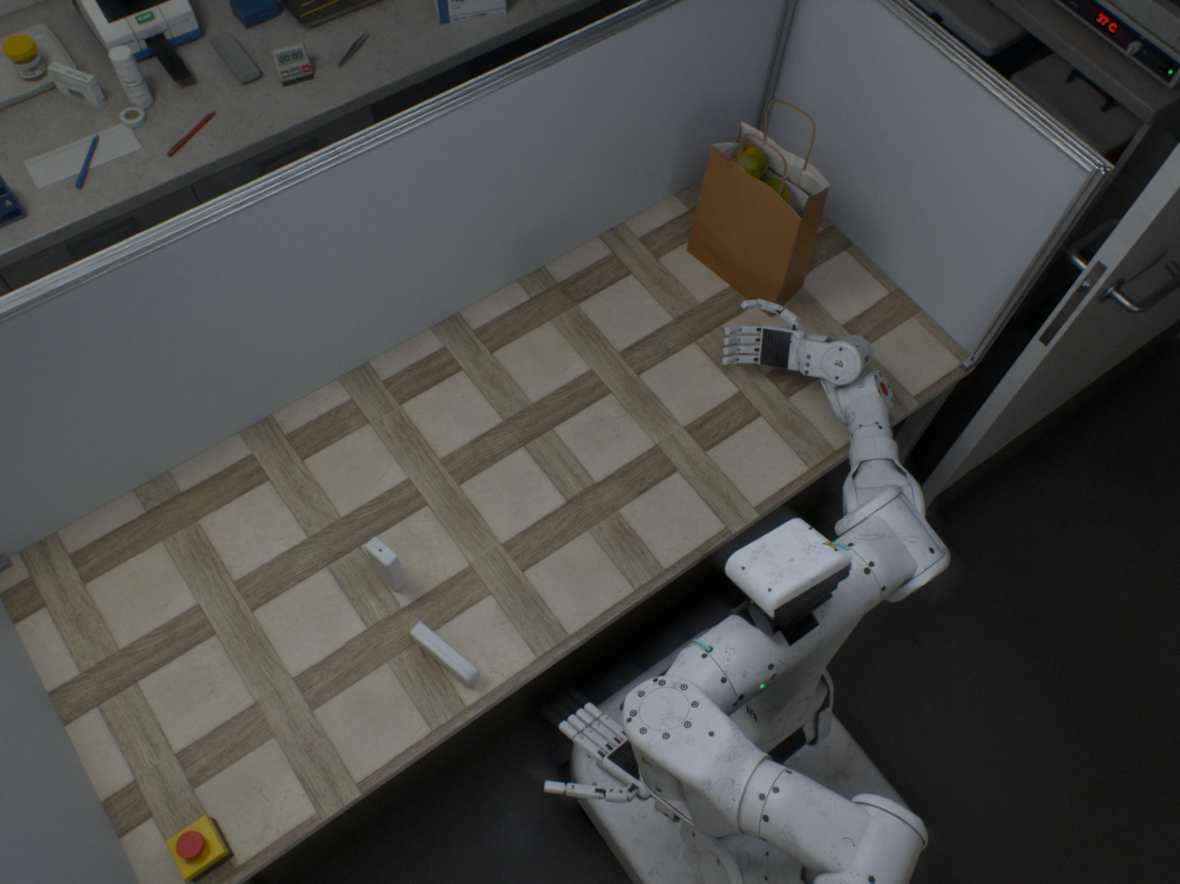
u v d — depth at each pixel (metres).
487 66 2.901
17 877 1.163
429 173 1.719
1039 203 1.748
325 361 1.937
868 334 2.114
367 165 1.615
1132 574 2.654
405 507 1.878
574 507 1.894
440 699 1.713
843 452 1.977
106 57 2.126
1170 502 2.761
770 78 2.143
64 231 1.922
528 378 2.024
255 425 1.945
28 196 1.941
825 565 1.204
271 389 1.899
